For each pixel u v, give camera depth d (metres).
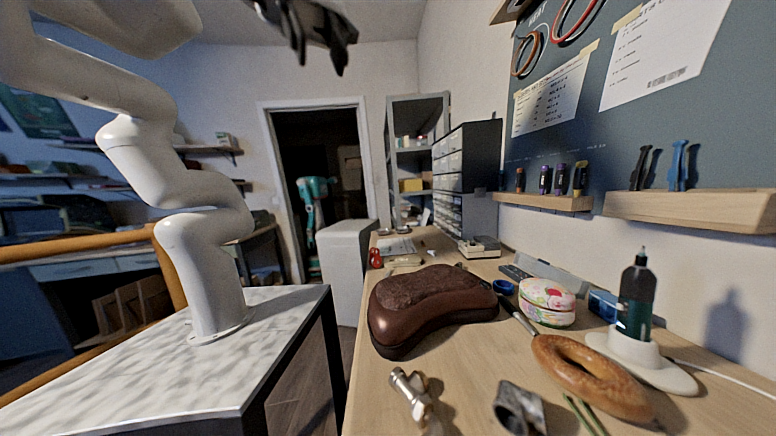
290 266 2.337
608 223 0.461
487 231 0.851
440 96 1.212
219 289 0.487
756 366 0.350
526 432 0.248
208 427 0.354
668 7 0.375
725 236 0.345
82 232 1.886
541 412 0.253
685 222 0.325
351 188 4.353
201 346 0.478
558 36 0.531
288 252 2.300
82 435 0.367
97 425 0.367
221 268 0.487
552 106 0.545
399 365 0.349
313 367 1.347
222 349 0.459
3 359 1.861
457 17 1.084
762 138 0.308
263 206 2.177
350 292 1.529
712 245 0.354
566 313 0.385
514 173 0.698
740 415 0.298
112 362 0.485
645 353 0.324
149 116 0.451
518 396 0.269
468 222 0.838
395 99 1.204
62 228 1.848
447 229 1.115
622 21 0.421
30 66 0.350
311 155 4.172
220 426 0.352
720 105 0.330
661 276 0.403
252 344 0.459
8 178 1.897
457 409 0.284
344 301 1.567
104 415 0.378
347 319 1.601
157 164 0.442
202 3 1.535
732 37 0.328
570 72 0.502
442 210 1.178
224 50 1.882
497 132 0.767
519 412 0.253
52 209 1.841
